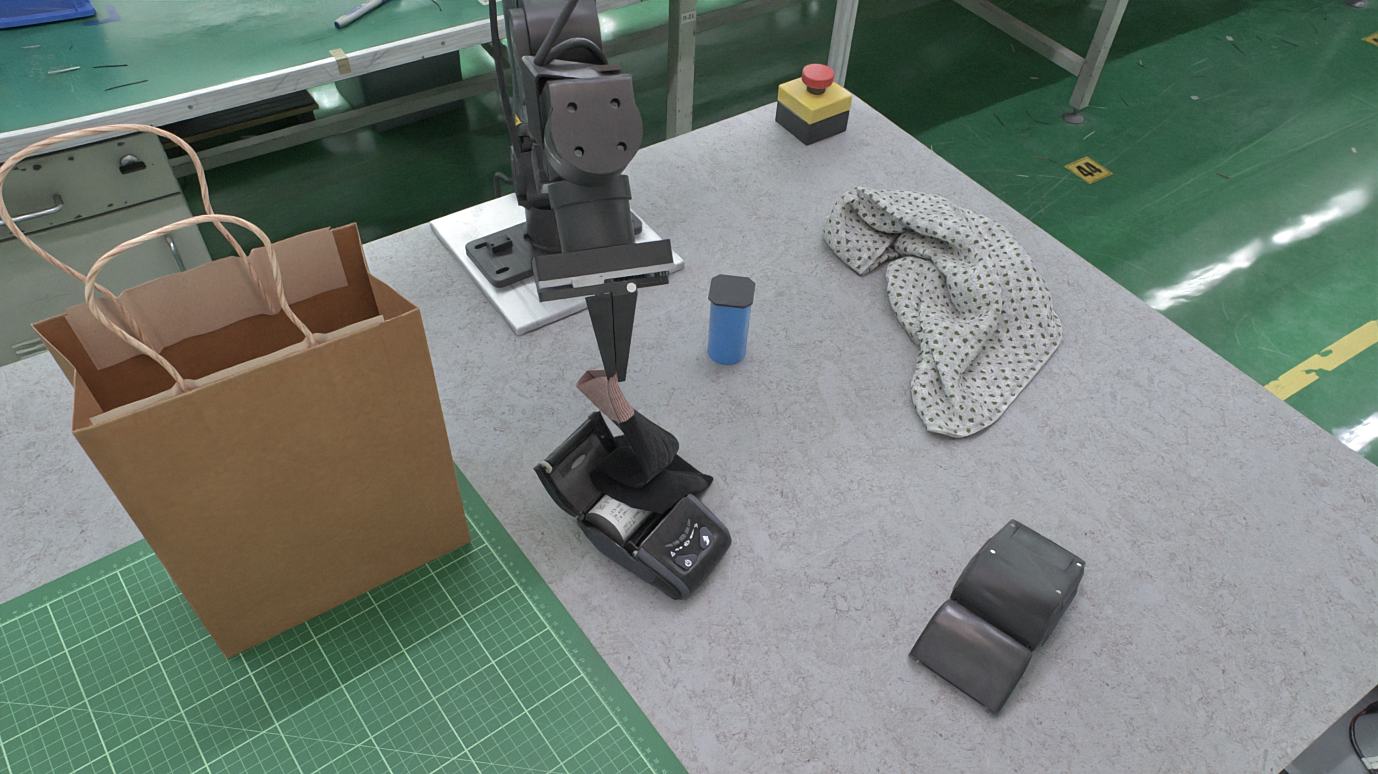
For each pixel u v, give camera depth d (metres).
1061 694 0.792
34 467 0.887
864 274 1.118
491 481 0.901
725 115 2.890
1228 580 0.872
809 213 1.187
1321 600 0.864
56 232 1.498
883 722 0.769
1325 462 0.968
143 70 1.453
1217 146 2.909
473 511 0.875
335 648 0.783
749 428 0.958
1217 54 3.268
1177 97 3.079
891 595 0.843
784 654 0.802
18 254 1.490
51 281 1.542
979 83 3.077
